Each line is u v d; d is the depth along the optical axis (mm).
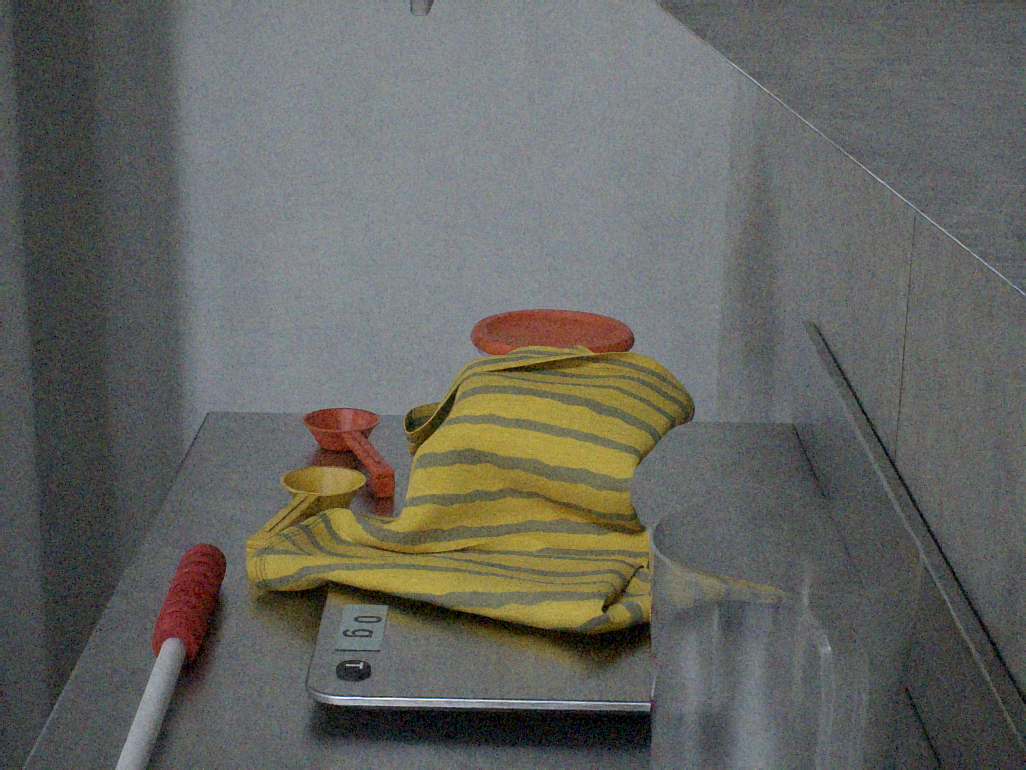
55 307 2135
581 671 1003
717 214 2102
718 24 480
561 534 1185
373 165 2087
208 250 2115
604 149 2082
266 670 1038
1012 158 489
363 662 1002
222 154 2085
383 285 2126
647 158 2084
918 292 1089
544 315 1397
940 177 491
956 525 984
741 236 1949
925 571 990
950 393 1004
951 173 490
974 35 480
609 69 2057
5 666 1815
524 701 970
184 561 1114
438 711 995
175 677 997
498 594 1059
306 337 2144
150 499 2200
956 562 983
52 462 2187
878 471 1128
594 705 970
